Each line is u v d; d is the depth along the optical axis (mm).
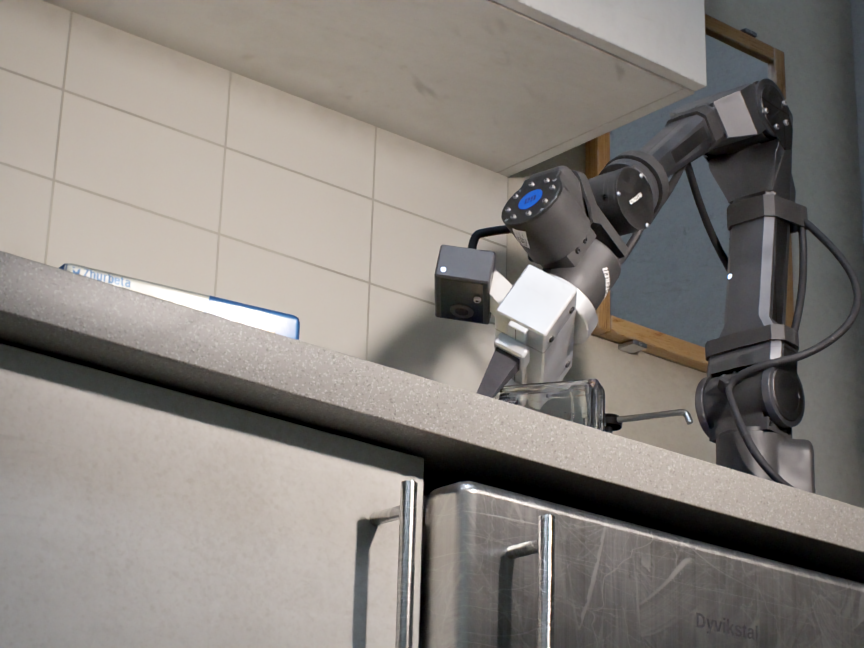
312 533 1483
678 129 1934
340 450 1518
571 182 1770
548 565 1507
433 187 2446
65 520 1354
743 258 2008
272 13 2167
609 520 1624
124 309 1377
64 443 1368
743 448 1910
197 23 2190
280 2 2145
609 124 2391
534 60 2251
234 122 2276
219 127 2261
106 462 1386
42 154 2102
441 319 2402
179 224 2193
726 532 1763
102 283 1371
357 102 2354
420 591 1562
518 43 2216
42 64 2129
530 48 2226
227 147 2261
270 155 2298
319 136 2351
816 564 1859
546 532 1516
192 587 1405
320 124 2356
